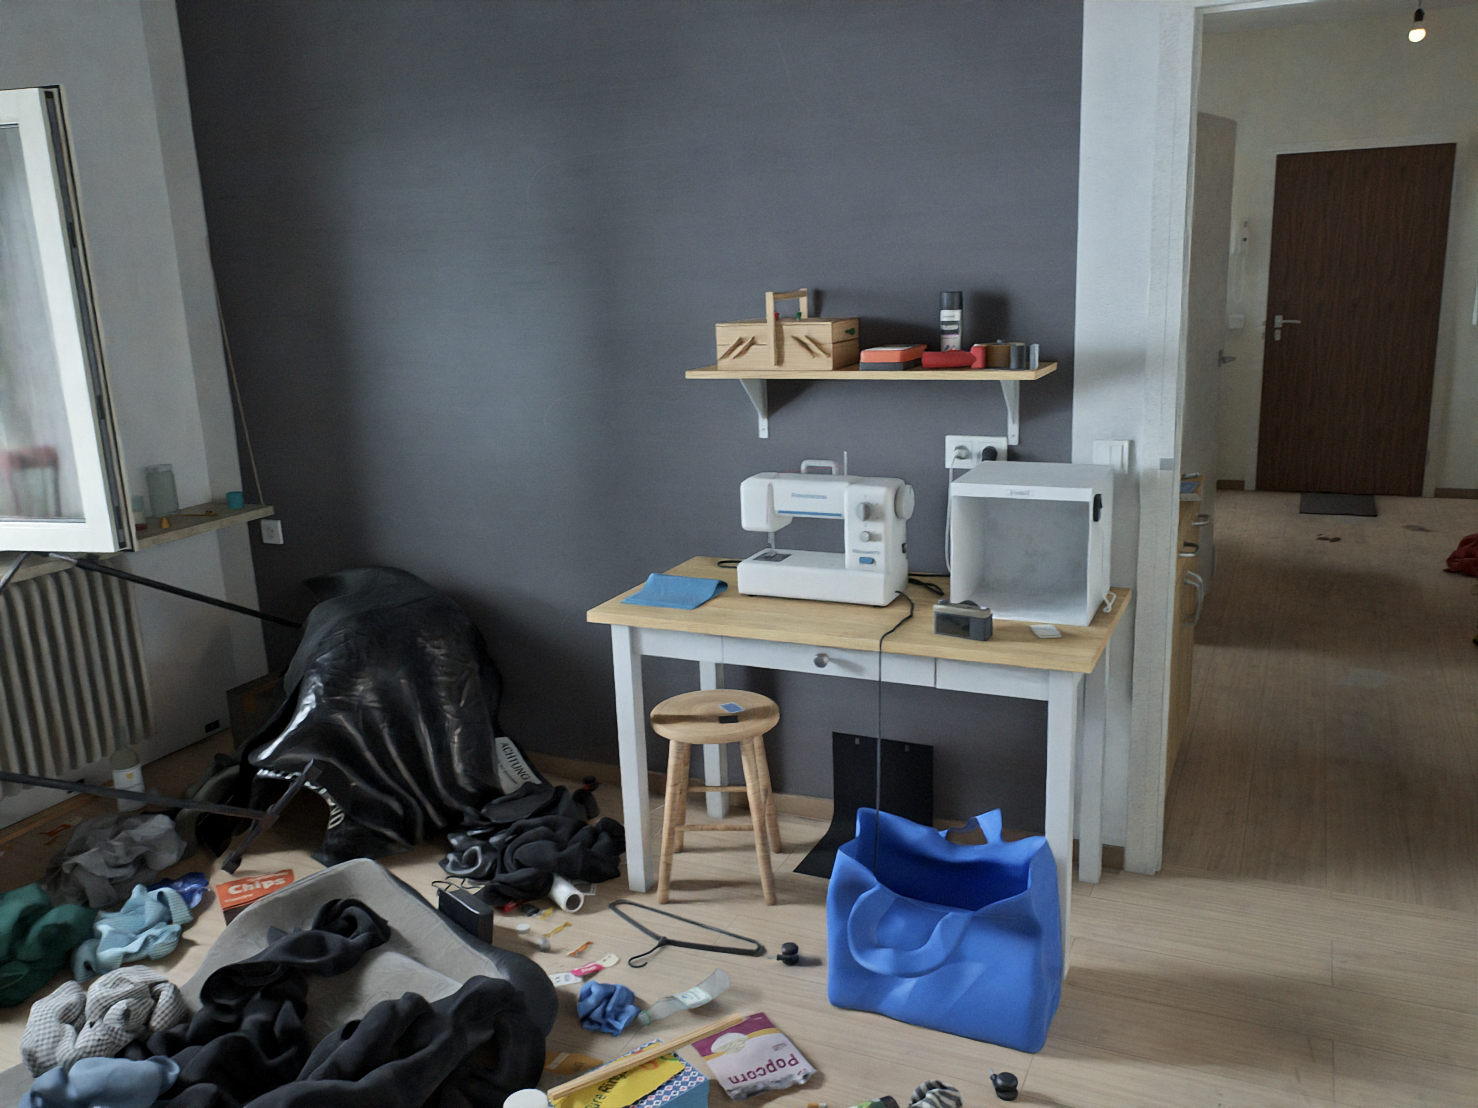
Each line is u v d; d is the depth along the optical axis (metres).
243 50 3.631
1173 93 2.590
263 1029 2.390
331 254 3.670
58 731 3.489
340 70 3.500
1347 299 7.150
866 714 3.265
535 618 3.664
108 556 3.472
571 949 2.790
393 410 3.709
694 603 2.866
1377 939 2.703
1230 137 4.903
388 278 3.601
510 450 3.559
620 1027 2.475
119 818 3.268
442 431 3.648
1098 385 2.810
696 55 3.035
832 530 3.181
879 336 3.004
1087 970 2.630
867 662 2.628
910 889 2.632
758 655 2.739
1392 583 5.468
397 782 3.237
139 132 3.791
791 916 2.894
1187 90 2.578
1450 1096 2.202
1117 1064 2.324
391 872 2.939
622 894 3.026
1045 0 2.667
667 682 3.514
